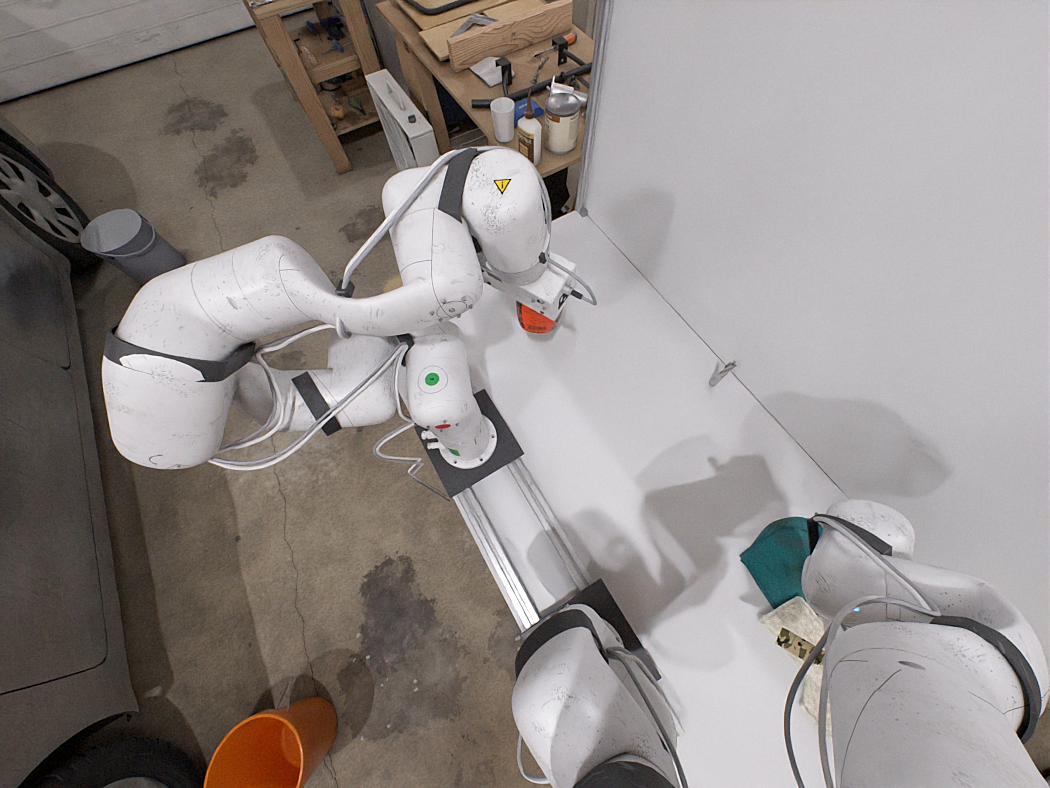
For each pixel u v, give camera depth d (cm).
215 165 238.9
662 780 27.7
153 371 31.6
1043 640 60.0
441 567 145.8
